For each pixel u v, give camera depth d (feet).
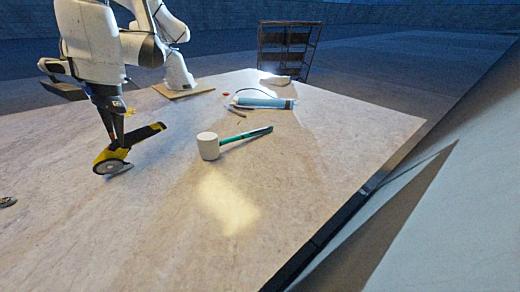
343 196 1.484
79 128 2.263
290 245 1.169
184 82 3.163
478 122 2.286
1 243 1.156
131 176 1.630
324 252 2.383
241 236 1.211
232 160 1.820
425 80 10.497
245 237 1.206
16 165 1.723
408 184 2.209
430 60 14.915
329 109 2.793
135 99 3.003
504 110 1.921
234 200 1.439
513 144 1.167
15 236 1.192
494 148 1.320
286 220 1.308
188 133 2.204
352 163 1.807
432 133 4.810
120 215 1.322
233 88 3.482
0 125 2.296
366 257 1.333
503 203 0.792
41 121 2.389
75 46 1.005
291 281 2.353
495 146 1.336
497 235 0.676
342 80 10.295
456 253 0.746
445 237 0.881
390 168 4.551
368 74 11.348
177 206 1.389
